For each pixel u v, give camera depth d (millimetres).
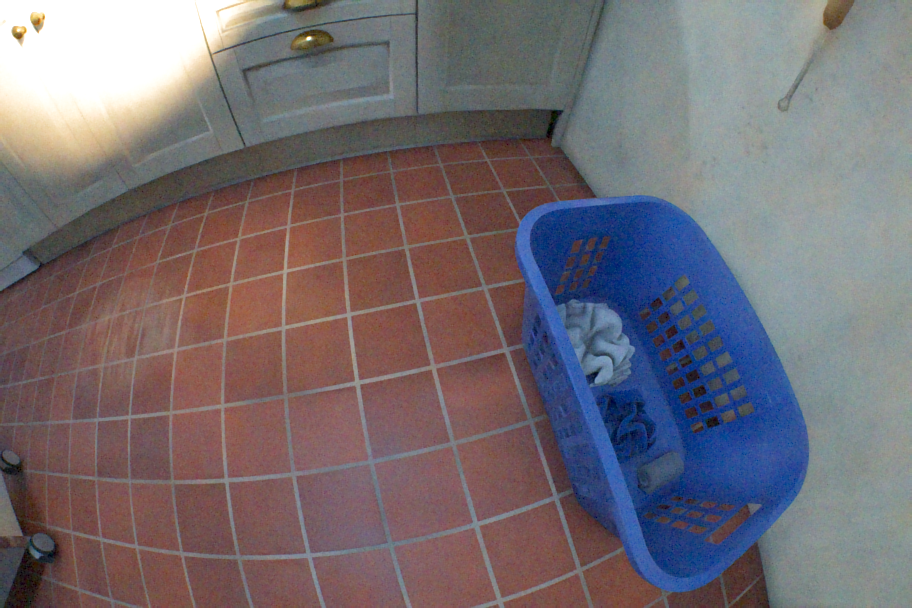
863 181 222
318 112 712
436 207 834
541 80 808
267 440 503
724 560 230
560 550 451
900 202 168
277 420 525
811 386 358
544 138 1069
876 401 224
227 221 762
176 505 395
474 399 588
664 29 484
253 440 498
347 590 385
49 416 370
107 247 679
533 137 1058
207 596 313
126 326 563
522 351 646
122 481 378
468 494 498
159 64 411
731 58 374
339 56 609
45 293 545
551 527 473
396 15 562
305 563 399
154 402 490
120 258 664
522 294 717
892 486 159
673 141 587
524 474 522
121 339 543
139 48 347
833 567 214
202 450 466
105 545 280
